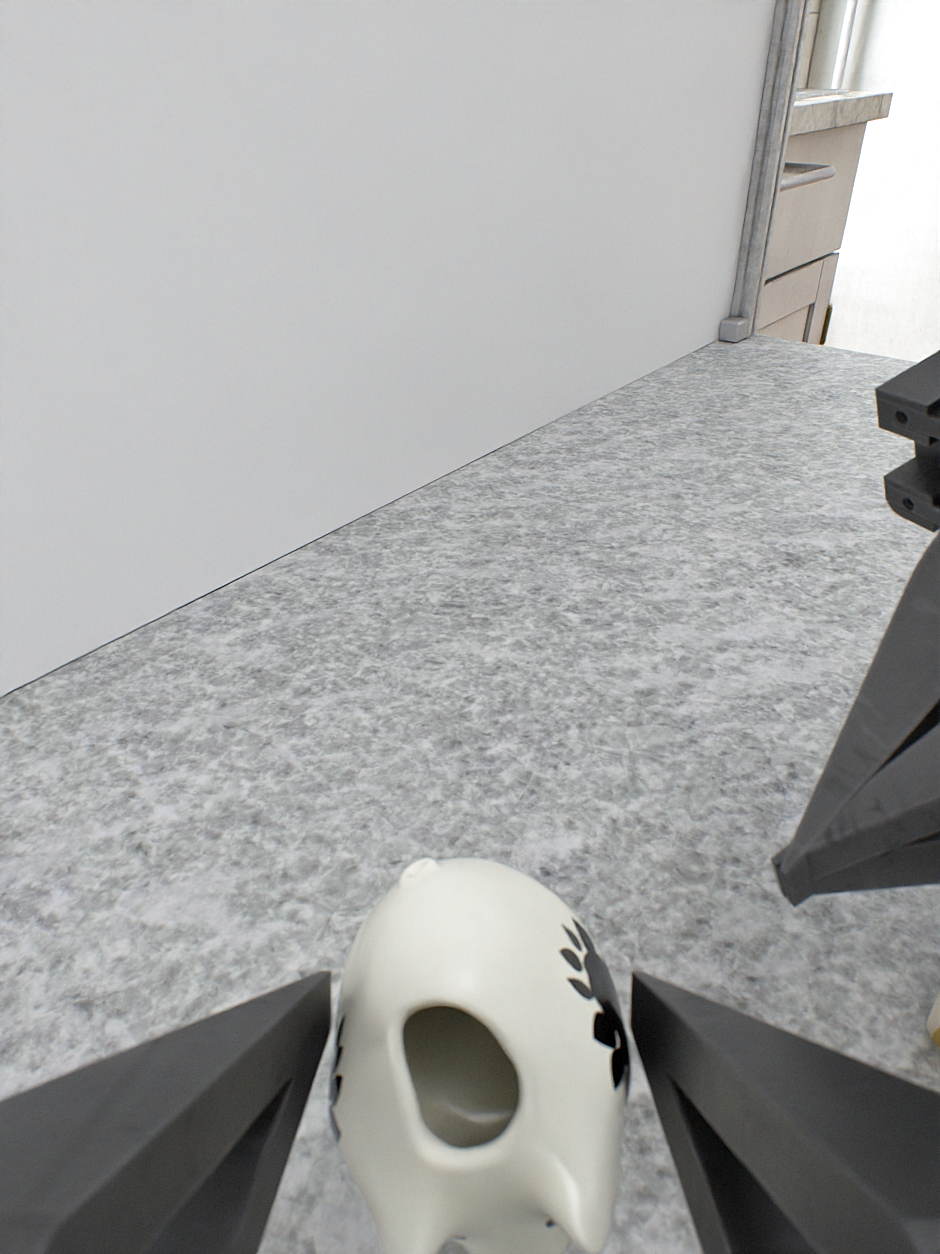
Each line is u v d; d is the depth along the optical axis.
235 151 0.346
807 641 0.374
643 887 0.267
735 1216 0.098
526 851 0.280
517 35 0.442
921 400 0.180
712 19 0.573
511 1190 0.110
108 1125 0.077
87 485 0.349
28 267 0.302
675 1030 0.111
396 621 0.394
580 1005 0.120
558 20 0.461
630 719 0.333
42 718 0.342
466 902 0.122
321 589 0.419
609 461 0.541
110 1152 0.072
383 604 0.407
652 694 0.346
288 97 0.356
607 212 0.560
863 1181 0.067
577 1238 0.104
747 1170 0.103
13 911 0.264
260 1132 0.107
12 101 0.281
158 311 0.346
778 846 0.279
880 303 2.275
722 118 0.628
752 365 0.695
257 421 0.403
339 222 0.398
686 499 0.493
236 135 0.344
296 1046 0.116
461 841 0.284
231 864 0.278
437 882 0.126
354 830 0.289
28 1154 0.071
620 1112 0.117
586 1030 0.118
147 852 0.283
